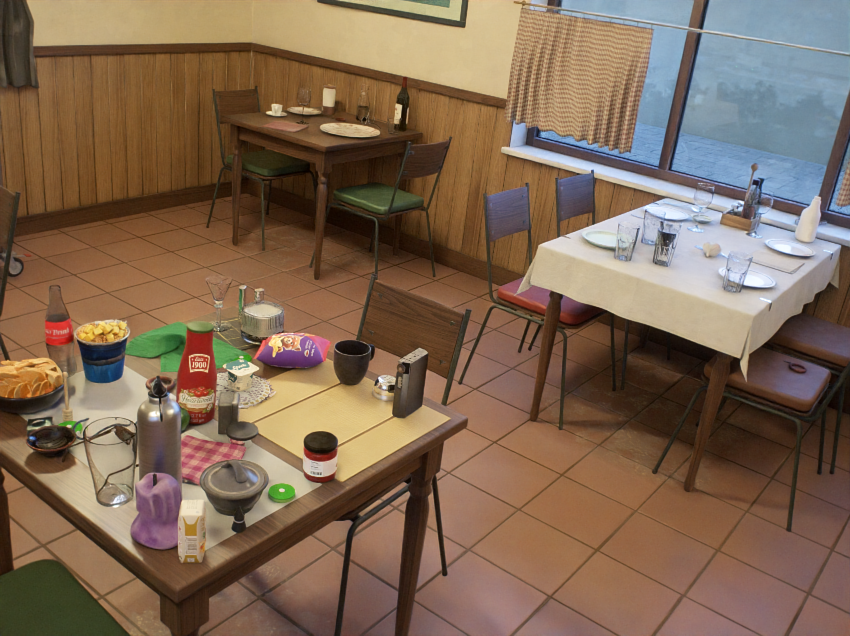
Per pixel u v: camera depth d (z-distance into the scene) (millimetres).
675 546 2783
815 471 3324
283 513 1515
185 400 1718
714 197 4042
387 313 2439
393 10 4771
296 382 1960
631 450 3318
